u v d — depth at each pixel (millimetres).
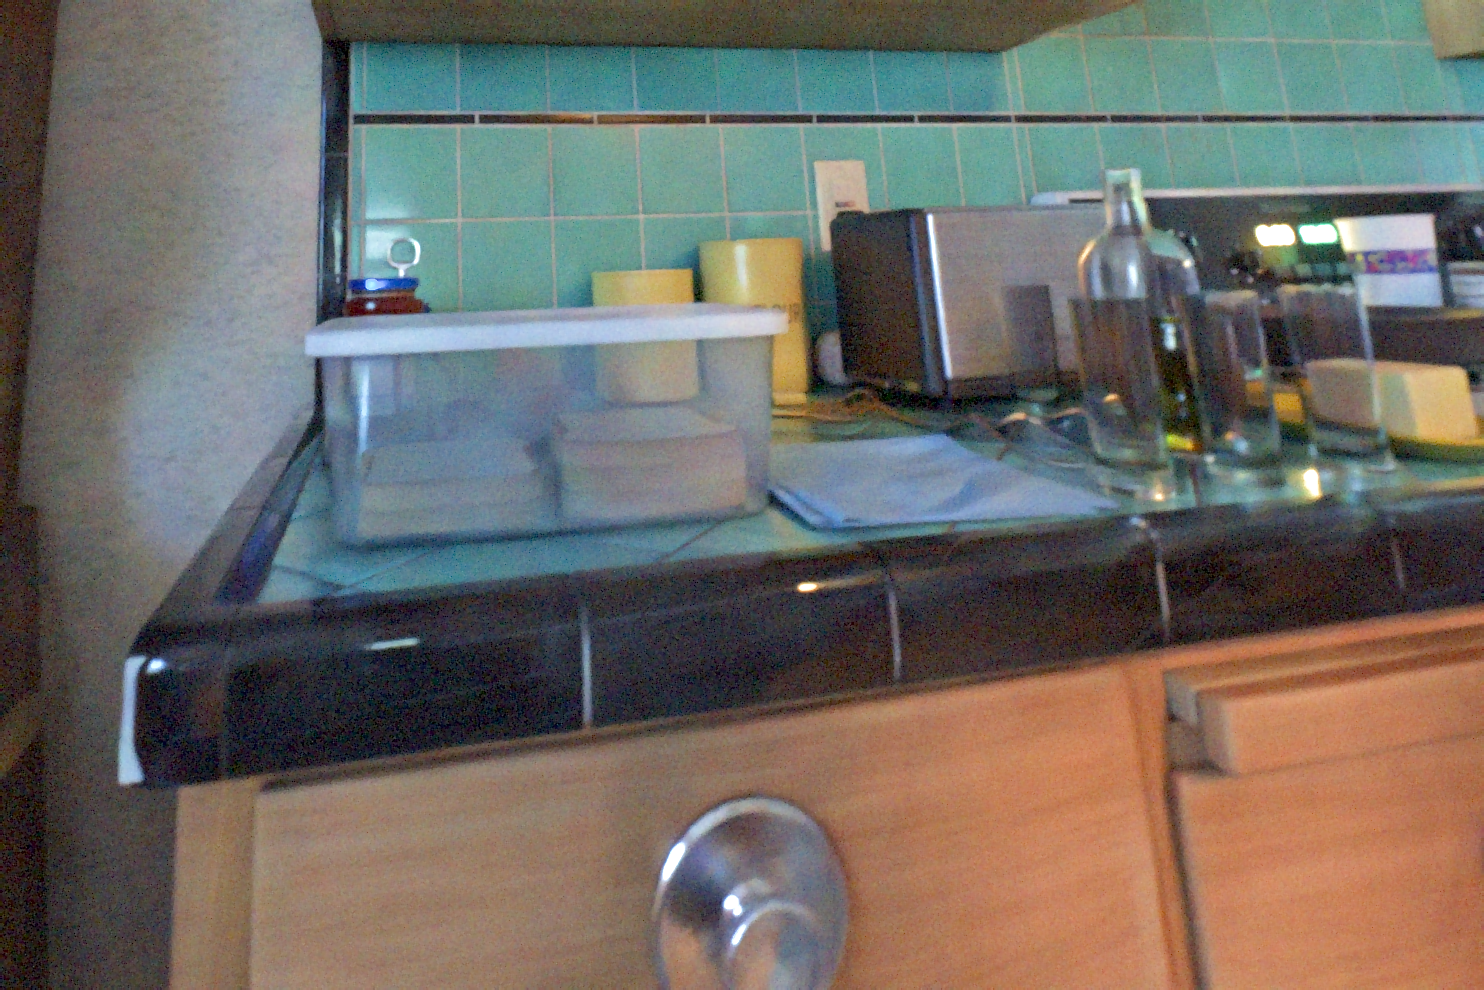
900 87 1136
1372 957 410
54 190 926
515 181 1014
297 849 337
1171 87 1219
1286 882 410
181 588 379
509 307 984
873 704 391
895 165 1112
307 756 329
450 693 341
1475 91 1324
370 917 337
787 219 1069
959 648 383
